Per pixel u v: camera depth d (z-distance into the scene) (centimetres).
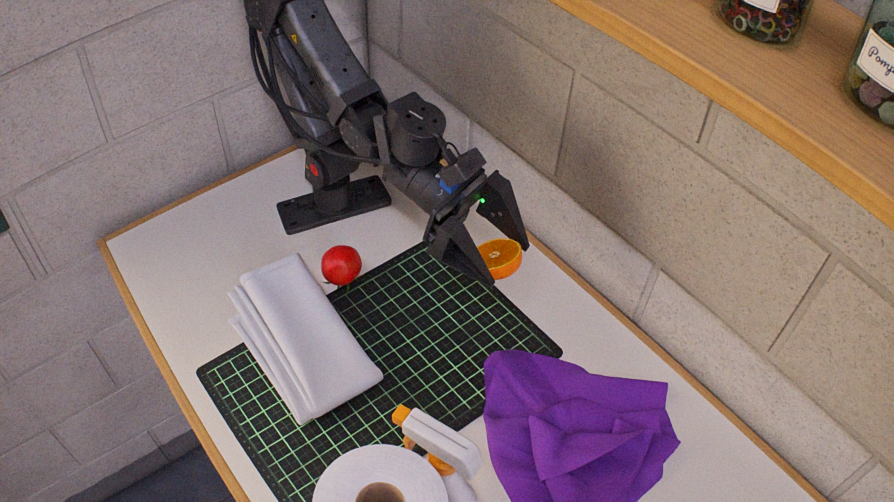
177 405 159.6
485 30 98.7
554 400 92.0
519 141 105.0
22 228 102.6
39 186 100.4
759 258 76.0
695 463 85.7
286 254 108.7
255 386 91.8
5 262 103.4
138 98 104.2
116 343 133.7
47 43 87.0
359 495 59.5
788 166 66.9
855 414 72.1
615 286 101.9
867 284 64.3
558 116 94.8
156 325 98.1
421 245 110.6
